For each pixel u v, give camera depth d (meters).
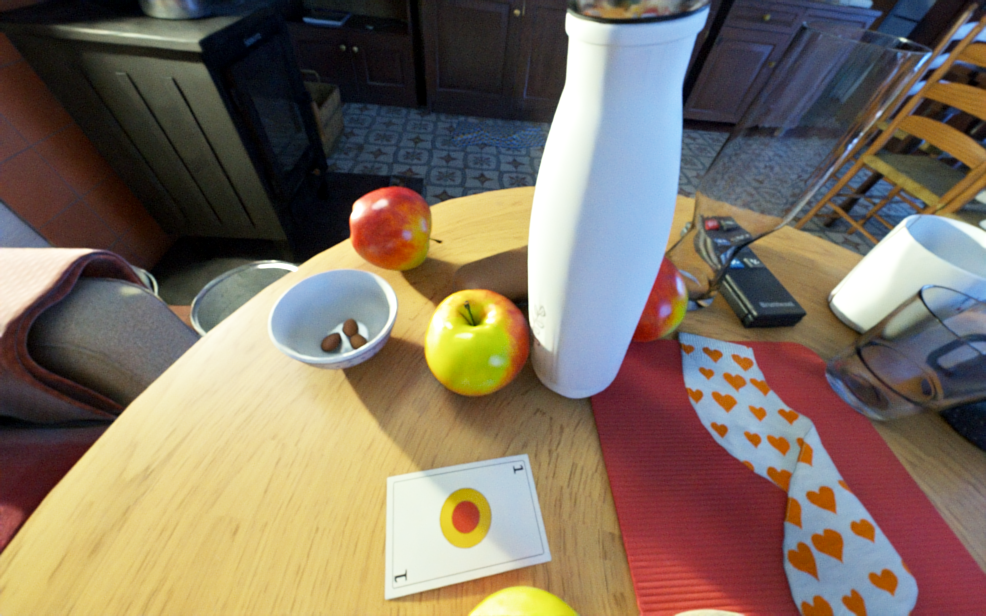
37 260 0.442
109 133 0.910
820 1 2.089
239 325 0.283
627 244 0.141
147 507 0.198
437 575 0.191
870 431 0.275
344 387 0.257
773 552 0.213
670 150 0.123
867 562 0.208
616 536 0.213
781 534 0.220
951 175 1.447
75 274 0.446
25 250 0.459
